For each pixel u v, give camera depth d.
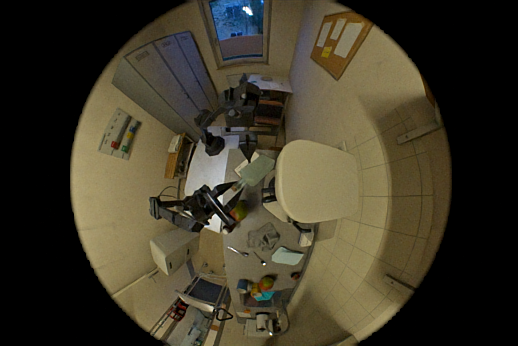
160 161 0.840
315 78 0.339
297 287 0.342
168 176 0.935
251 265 0.411
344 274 0.122
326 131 0.406
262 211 0.465
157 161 0.779
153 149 0.665
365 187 0.174
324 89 0.305
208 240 1.231
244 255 0.418
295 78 0.684
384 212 0.085
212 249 1.205
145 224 0.477
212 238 1.242
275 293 0.442
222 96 0.160
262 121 1.022
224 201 0.470
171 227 0.992
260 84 0.832
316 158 0.147
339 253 0.205
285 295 0.342
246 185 0.483
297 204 0.136
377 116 0.086
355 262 0.113
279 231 0.449
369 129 0.133
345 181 0.142
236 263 0.411
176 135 1.031
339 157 0.149
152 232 0.558
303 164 0.145
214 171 0.680
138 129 0.328
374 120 0.103
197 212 0.136
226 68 0.782
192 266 1.053
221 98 0.165
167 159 0.987
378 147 0.113
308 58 0.278
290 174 0.142
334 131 0.337
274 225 0.455
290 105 1.068
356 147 0.211
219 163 0.689
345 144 0.270
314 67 0.283
